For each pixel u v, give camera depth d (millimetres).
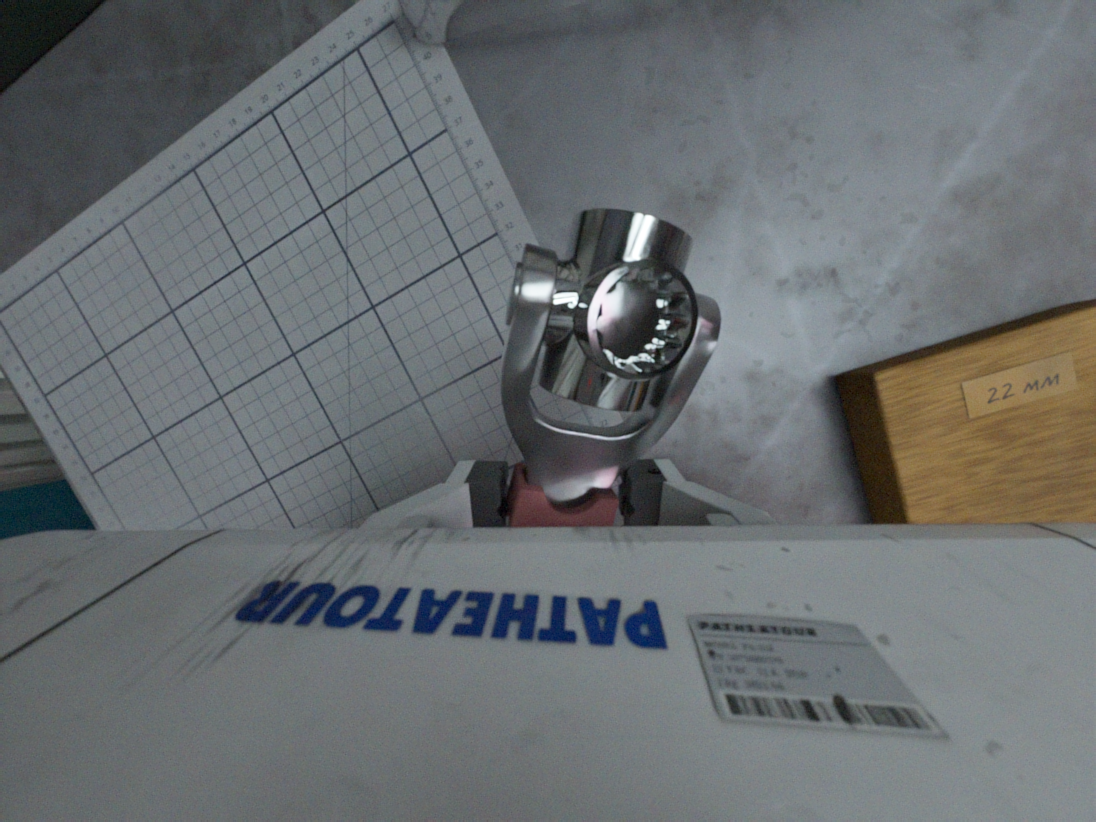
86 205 179
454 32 145
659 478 92
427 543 53
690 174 148
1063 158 133
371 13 151
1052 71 130
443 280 162
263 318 174
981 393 126
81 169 177
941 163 138
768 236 147
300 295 171
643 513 94
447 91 152
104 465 196
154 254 176
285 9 157
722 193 147
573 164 152
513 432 85
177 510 195
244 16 159
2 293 189
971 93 134
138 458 193
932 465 132
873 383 131
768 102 141
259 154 164
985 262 140
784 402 155
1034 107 132
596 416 163
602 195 152
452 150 155
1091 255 136
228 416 184
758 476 161
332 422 178
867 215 143
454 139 154
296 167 163
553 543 53
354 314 169
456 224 159
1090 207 134
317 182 163
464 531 57
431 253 161
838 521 159
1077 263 137
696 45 141
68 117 174
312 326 172
